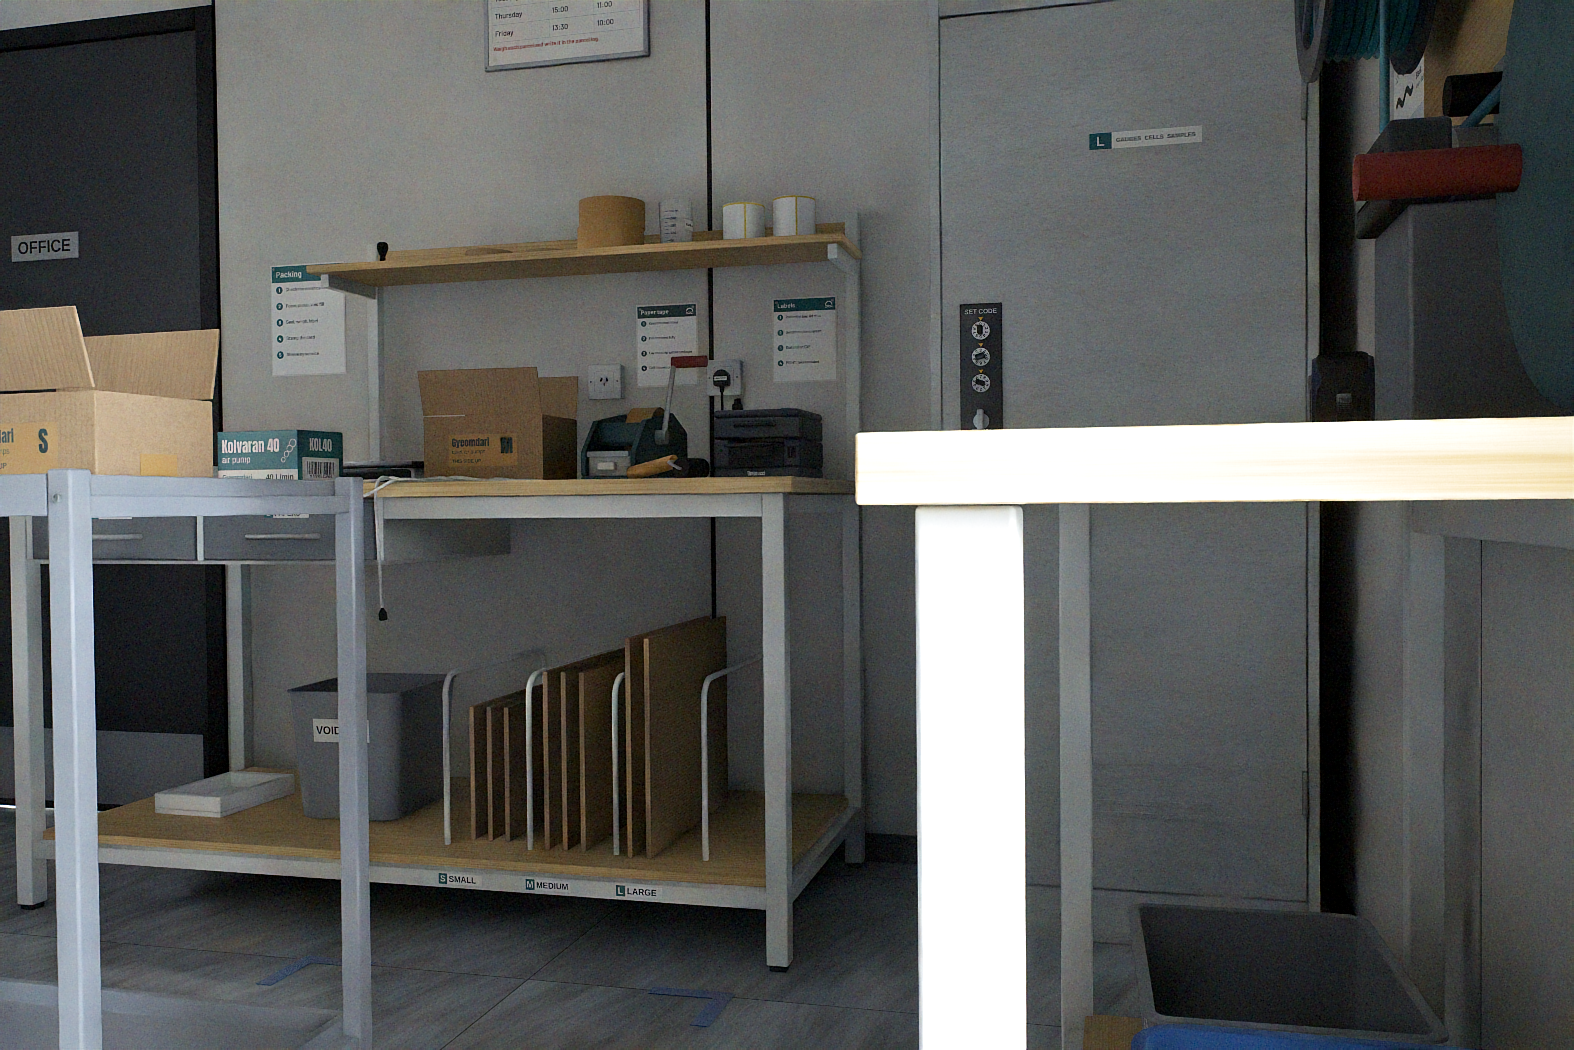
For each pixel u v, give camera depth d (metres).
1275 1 2.347
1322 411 0.855
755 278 3.078
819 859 2.571
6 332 1.284
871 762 3.033
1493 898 1.510
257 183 3.407
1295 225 2.346
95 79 3.528
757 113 3.069
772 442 2.789
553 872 2.451
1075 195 2.441
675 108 3.119
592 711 2.566
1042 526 2.469
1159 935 1.613
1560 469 0.443
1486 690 1.535
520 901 2.750
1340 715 2.567
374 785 2.786
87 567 1.142
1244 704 2.385
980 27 2.478
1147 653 2.426
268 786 2.992
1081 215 2.439
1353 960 1.560
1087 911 1.702
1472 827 1.600
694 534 3.129
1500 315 0.970
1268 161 2.355
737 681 3.110
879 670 3.024
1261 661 2.376
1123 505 2.431
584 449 2.763
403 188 3.303
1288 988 1.580
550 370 3.213
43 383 1.289
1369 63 2.238
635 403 3.160
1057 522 2.462
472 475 2.848
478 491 2.418
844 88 3.016
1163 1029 0.821
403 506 2.484
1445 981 1.737
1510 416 0.970
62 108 3.556
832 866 2.992
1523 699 1.394
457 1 3.254
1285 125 2.347
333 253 3.356
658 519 3.151
